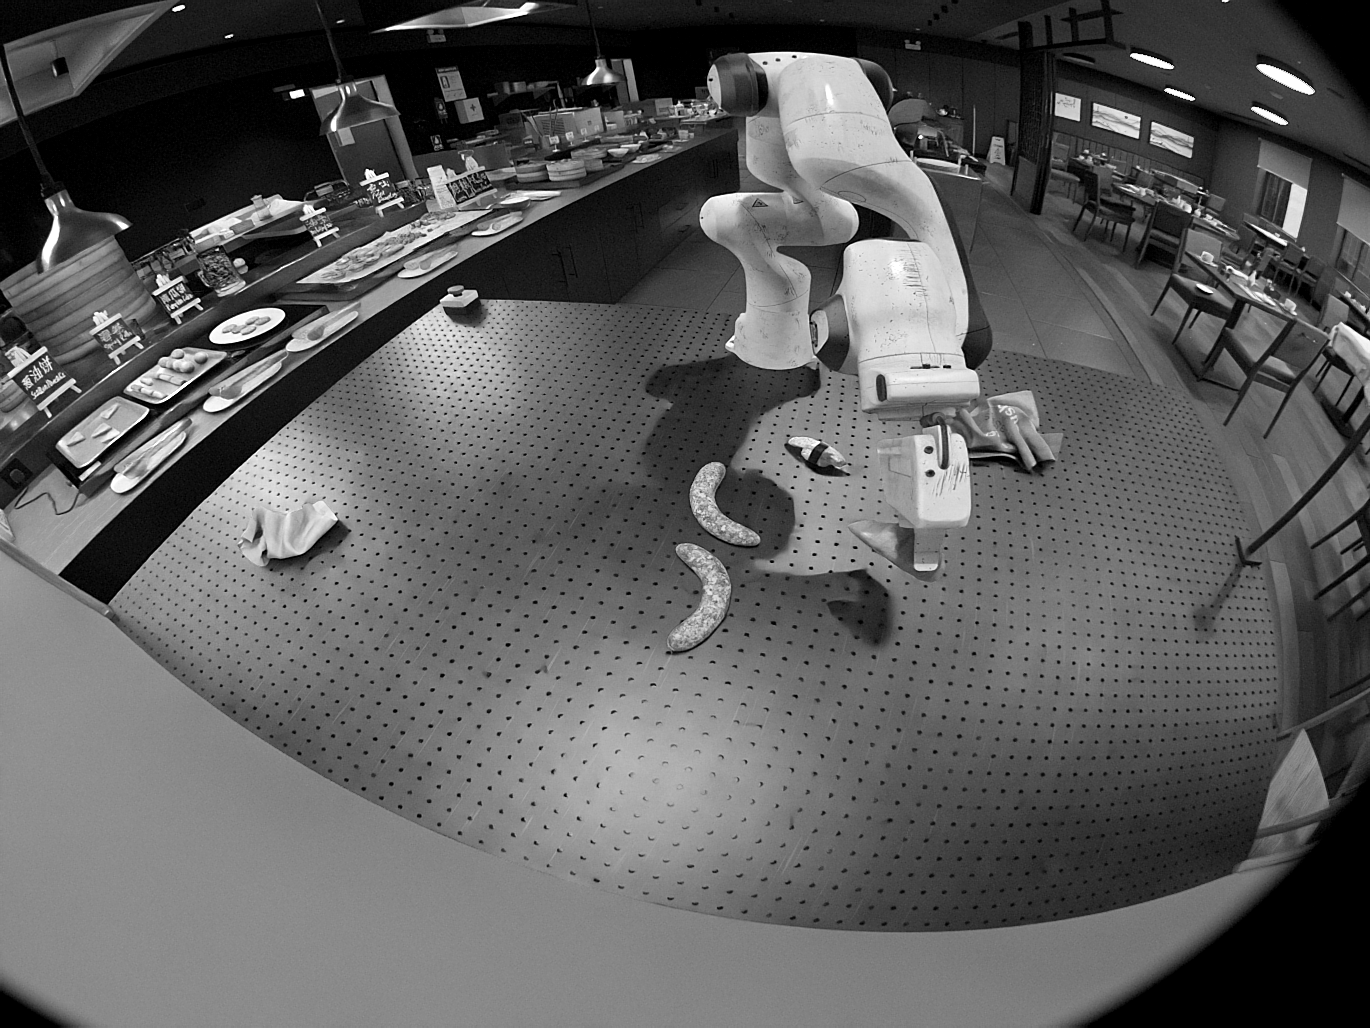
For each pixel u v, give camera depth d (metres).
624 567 0.681
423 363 1.168
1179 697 0.317
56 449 1.109
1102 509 0.585
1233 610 0.362
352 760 0.494
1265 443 1.285
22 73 0.844
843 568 0.622
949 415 0.351
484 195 2.333
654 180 2.777
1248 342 1.297
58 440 1.145
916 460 0.302
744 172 5.558
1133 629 0.426
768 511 0.716
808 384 0.923
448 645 0.618
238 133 3.208
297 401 1.291
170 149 2.789
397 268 1.663
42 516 0.942
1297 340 0.887
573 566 0.693
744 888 0.325
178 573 0.760
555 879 0.353
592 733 0.505
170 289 1.399
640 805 0.427
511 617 0.642
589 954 0.170
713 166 3.572
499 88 5.332
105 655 0.445
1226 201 3.681
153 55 2.064
